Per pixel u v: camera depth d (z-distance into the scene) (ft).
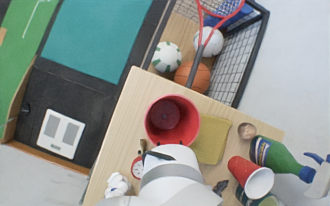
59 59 3.711
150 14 3.974
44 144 3.791
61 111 3.869
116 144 1.267
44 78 3.709
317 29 1.548
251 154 1.433
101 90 3.985
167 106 1.275
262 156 1.291
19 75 3.432
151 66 3.855
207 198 0.471
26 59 3.494
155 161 0.683
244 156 1.482
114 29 3.857
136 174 1.256
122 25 3.878
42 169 3.354
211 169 1.435
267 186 1.171
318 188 0.818
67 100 3.867
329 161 0.785
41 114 3.786
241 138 1.453
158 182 0.529
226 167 1.461
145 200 0.474
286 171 1.078
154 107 1.261
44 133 3.763
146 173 0.608
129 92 1.240
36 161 3.505
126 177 1.295
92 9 3.707
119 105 1.238
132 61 4.034
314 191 0.841
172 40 3.868
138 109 1.266
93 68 3.879
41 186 2.865
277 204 1.129
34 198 2.504
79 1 3.627
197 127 1.039
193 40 3.676
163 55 3.246
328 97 1.262
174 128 1.282
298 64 1.709
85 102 3.949
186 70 3.314
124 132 1.267
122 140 1.271
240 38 3.262
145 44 4.040
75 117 3.945
